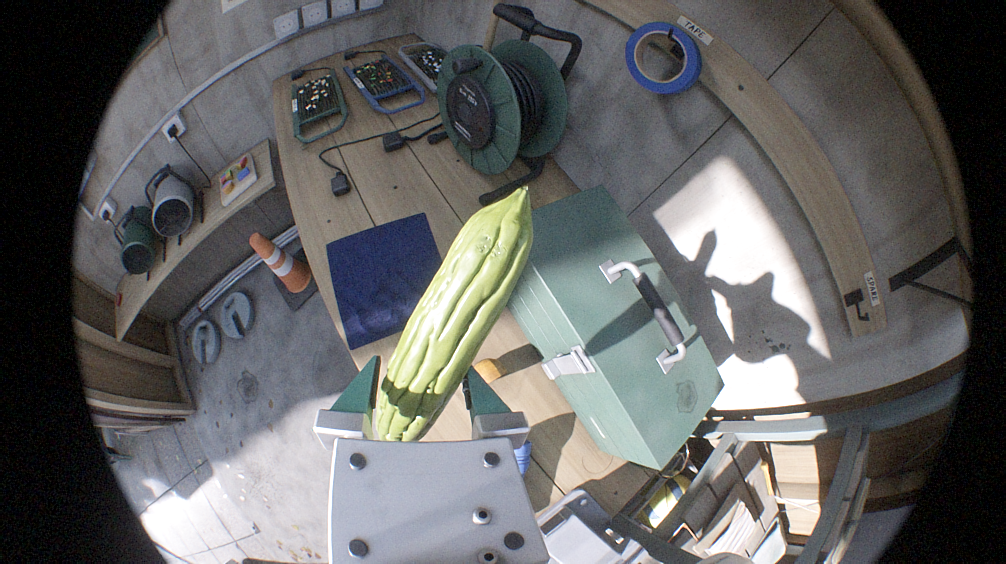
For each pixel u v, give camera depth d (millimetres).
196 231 500
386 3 560
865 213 160
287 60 501
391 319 426
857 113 107
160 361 502
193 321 809
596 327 334
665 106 364
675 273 538
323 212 449
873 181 130
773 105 210
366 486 64
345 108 501
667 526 404
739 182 333
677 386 338
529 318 427
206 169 524
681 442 310
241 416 802
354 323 405
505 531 64
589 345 323
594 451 438
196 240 497
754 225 344
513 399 438
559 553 293
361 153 514
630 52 291
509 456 90
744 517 378
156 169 276
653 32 247
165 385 496
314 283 1148
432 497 69
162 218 352
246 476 682
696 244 462
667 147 408
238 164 591
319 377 1035
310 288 1133
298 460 851
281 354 1001
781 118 211
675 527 398
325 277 414
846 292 217
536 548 60
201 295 879
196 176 495
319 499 809
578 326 328
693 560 269
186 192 398
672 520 412
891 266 134
